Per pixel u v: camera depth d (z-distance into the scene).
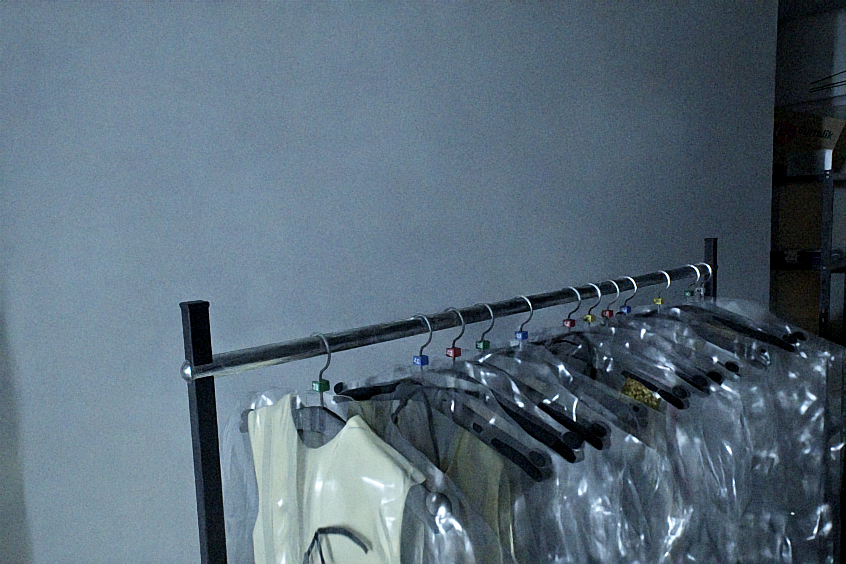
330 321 1.055
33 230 0.756
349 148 1.063
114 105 0.809
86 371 0.803
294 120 0.988
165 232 0.861
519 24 1.351
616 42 1.619
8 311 0.744
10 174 0.738
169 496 0.885
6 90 0.732
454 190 1.243
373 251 1.110
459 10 1.225
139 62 0.828
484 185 1.303
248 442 0.963
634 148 1.712
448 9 1.205
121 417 0.835
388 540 0.617
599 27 1.562
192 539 0.911
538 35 1.398
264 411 0.806
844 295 3.440
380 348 1.133
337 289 1.061
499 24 1.307
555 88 1.452
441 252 1.227
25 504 0.767
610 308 1.672
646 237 1.785
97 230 0.803
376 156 1.104
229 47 0.910
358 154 1.077
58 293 0.777
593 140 1.573
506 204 1.355
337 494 0.667
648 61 1.736
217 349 0.920
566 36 1.470
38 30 0.751
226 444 0.939
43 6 0.753
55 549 0.792
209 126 0.895
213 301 0.912
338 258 1.059
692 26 1.901
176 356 0.880
